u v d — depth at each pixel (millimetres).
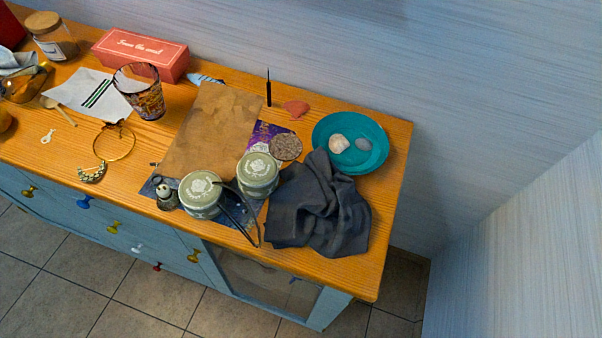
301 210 632
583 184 662
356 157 721
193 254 814
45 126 724
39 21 758
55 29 765
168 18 822
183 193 593
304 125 769
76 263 1380
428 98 747
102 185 655
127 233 965
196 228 618
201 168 684
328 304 807
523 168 817
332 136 742
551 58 587
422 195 1054
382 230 638
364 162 714
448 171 920
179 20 815
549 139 724
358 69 749
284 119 775
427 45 647
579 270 601
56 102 759
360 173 673
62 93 762
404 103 782
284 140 735
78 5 896
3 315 1261
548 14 535
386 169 715
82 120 739
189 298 1333
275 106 796
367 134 753
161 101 723
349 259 603
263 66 842
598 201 610
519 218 847
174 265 1140
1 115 687
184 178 613
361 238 613
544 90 639
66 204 931
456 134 803
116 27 915
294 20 704
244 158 640
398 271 1441
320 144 727
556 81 617
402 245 1391
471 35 603
